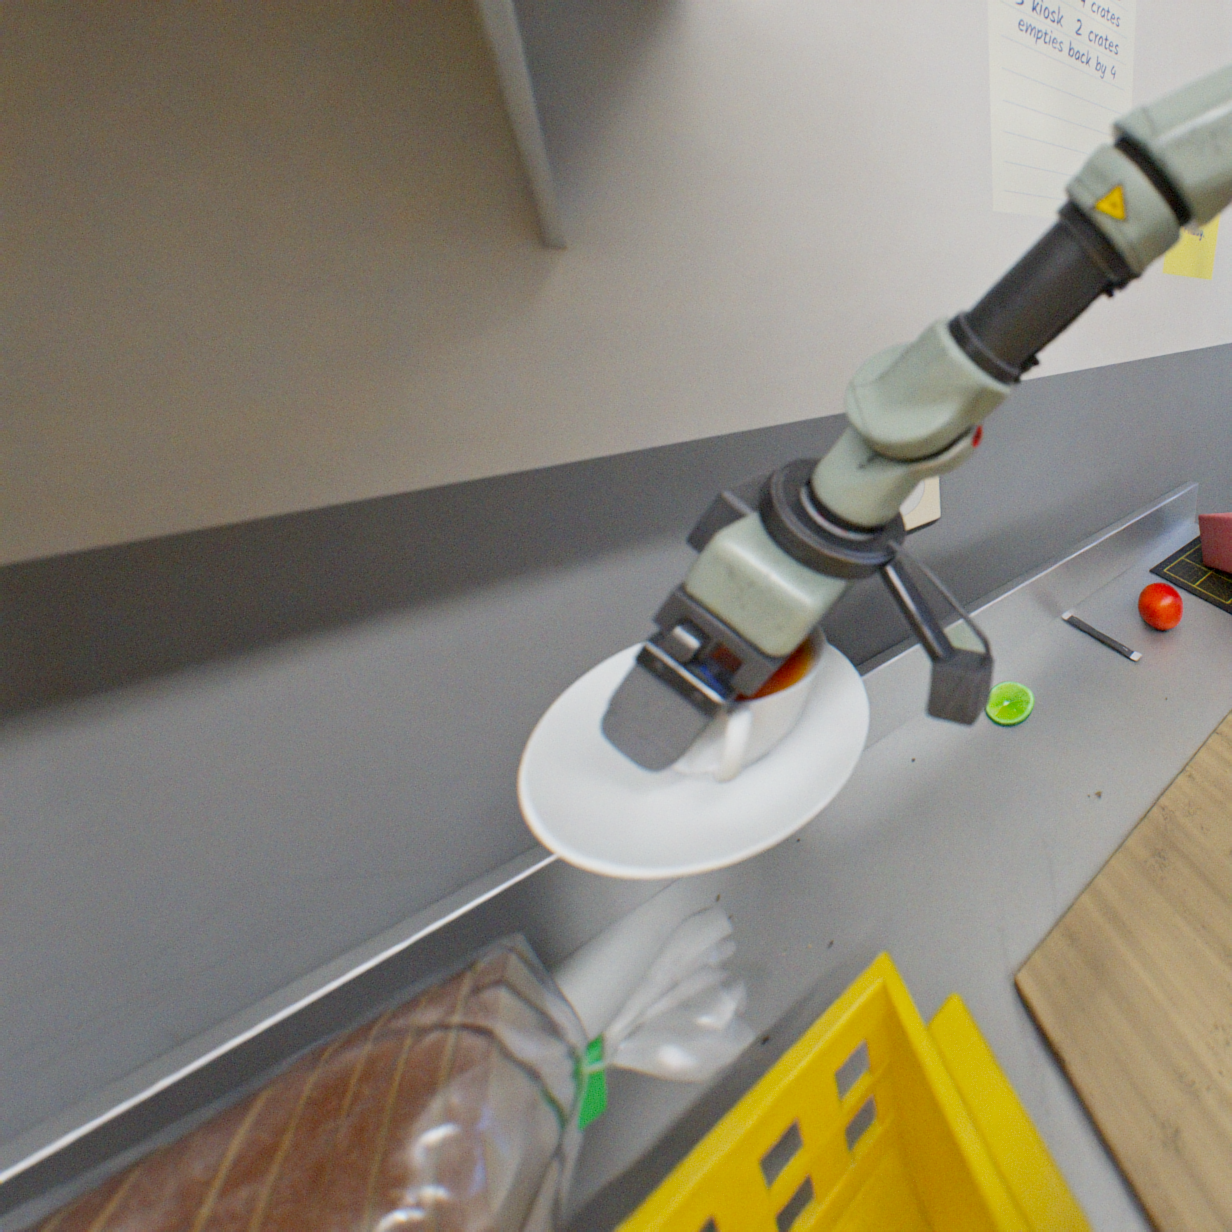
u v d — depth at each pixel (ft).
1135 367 2.163
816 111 1.062
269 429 0.665
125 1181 0.547
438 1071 0.625
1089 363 1.923
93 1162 0.642
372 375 0.717
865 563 0.681
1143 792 1.317
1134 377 2.174
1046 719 1.531
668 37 0.871
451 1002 0.687
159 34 0.564
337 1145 0.558
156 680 0.643
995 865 1.147
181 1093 0.681
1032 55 1.433
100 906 0.647
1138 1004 0.905
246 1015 0.731
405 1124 0.587
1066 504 2.001
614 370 0.909
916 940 1.015
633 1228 0.473
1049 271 0.588
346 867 0.795
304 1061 0.635
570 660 0.948
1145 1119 0.781
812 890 1.096
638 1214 0.480
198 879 0.697
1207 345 2.621
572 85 0.800
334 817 0.775
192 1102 0.689
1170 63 1.910
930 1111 0.587
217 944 0.719
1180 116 0.509
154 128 0.572
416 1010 0.680
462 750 0.865
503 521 0.844
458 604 0.826
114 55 0.549
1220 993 0.921
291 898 0.761
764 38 0.971
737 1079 0.836
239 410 0.647
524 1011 0.756
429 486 0.777
